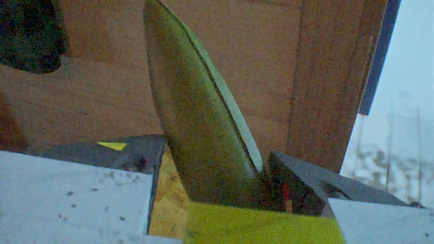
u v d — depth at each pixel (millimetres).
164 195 420
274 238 59
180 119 145
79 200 73
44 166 80
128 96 798
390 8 1293
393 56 2047
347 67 527
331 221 66
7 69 918
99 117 899
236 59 620
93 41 720
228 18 570
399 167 1447
